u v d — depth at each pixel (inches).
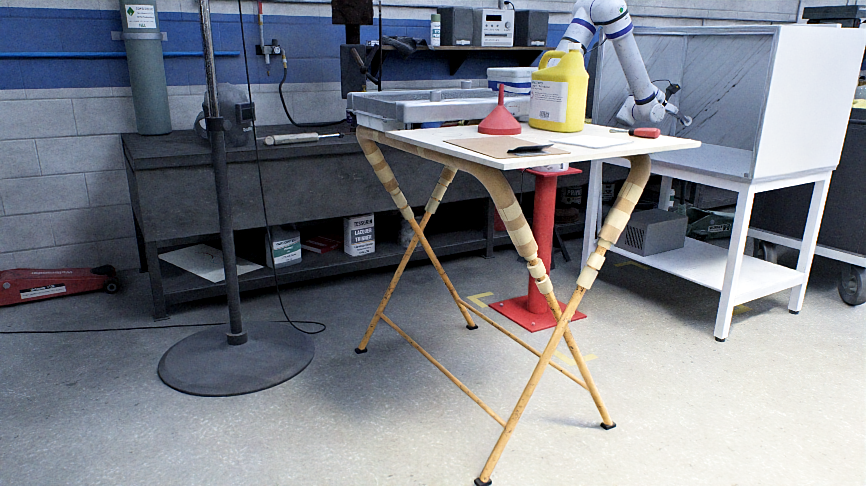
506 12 163.69
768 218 140.77
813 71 101.70
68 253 137.27
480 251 159.94
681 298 131.63
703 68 135.25
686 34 136.69
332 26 151.69
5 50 121.39
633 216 133.08
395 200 100.18
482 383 97.95
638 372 101.74
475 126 82.10
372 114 84.33
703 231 164.47
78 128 131.31
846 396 95.40
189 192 113.50
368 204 132.45
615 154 64.36
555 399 93.76
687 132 141.23
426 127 133.02
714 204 194.68
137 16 122.93
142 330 114.56
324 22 150.45
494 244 154.98
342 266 135.44
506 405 92.08
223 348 102.94
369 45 151.31
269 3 142.98
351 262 136.37
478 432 85.62
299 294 131.58
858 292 125.43
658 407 91.98
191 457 79.87
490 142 68.22
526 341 111.91
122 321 118.12
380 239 152.20
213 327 113.43
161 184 110.72
